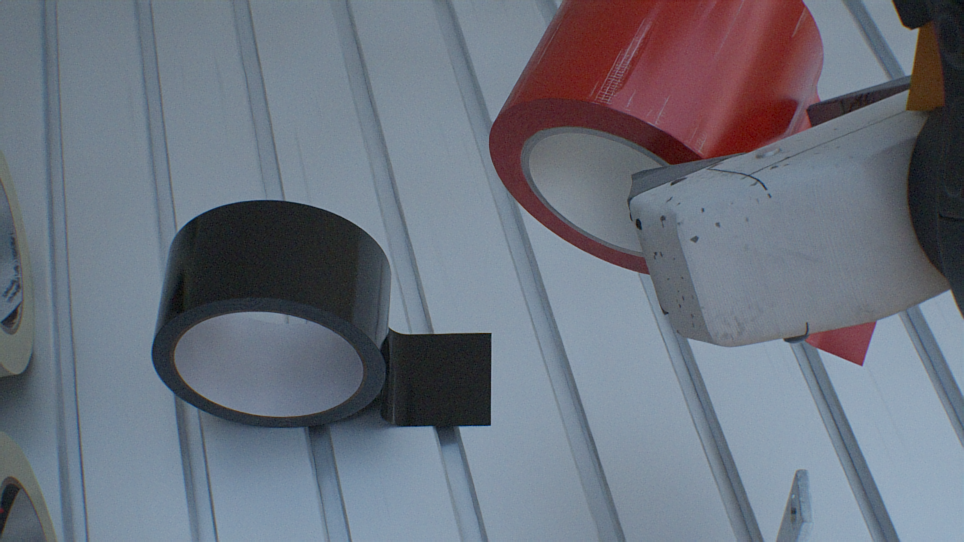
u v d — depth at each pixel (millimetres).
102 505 586
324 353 613
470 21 756
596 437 598
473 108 733
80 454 603
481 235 667
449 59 739
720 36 406
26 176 701
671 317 320
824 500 575
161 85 736
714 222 297
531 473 589
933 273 292
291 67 740
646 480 585
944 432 592
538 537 571
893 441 591
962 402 602
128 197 690
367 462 595
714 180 305
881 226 287
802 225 290
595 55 404
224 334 611
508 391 614
